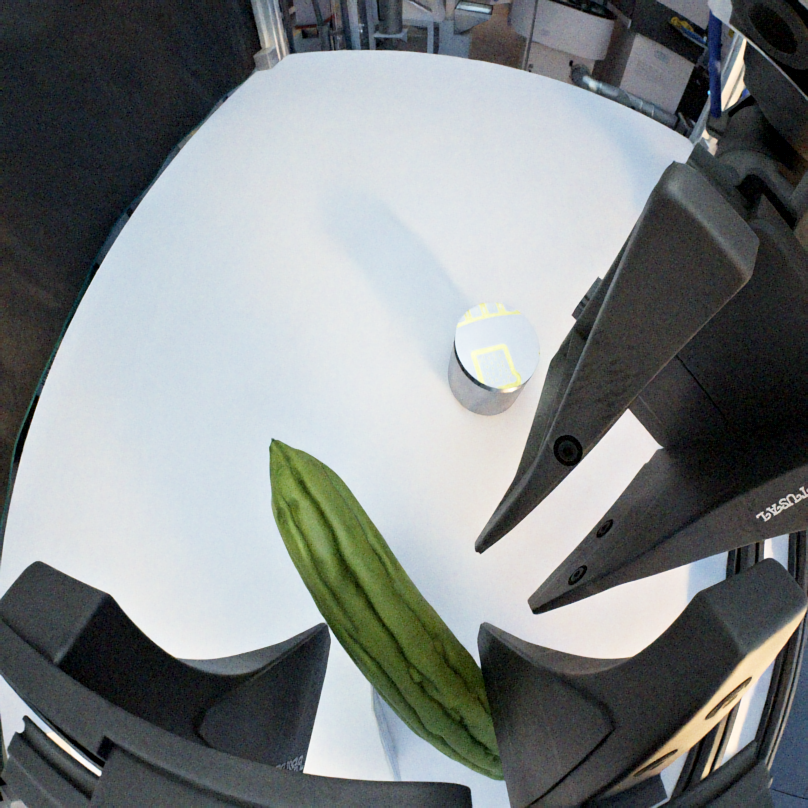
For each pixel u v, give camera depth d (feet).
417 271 1.031
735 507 0.178
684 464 0.285
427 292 1.002
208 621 0.702
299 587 0.738
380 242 1.077
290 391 0.908
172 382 0.932
